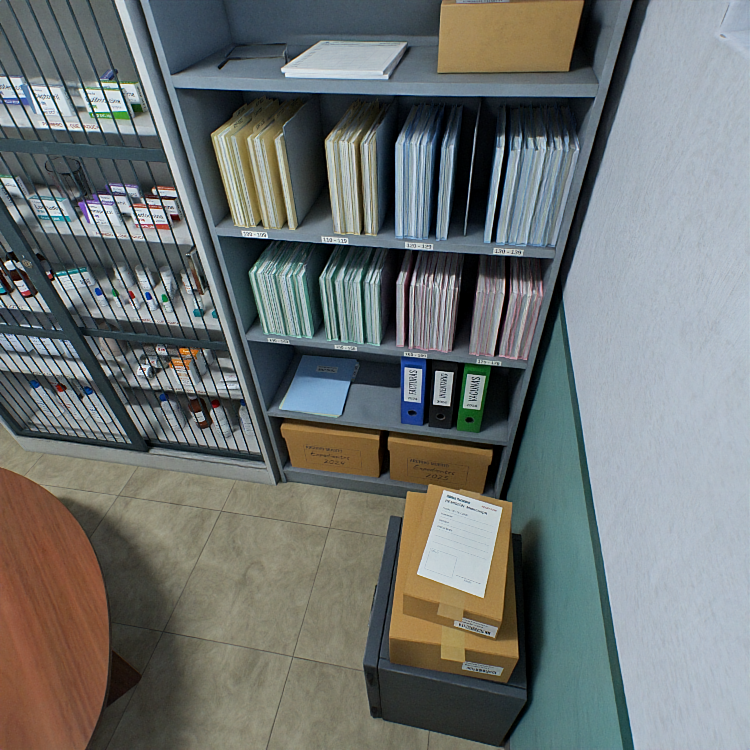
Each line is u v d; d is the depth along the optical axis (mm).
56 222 1477
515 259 1405
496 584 1009
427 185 1132
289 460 2063
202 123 1184
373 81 988
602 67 913
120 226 1453
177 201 1450
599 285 931
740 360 448
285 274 1369
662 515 569
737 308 462
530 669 1185
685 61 661
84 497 2080
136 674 1545
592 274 991
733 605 425
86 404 2137
